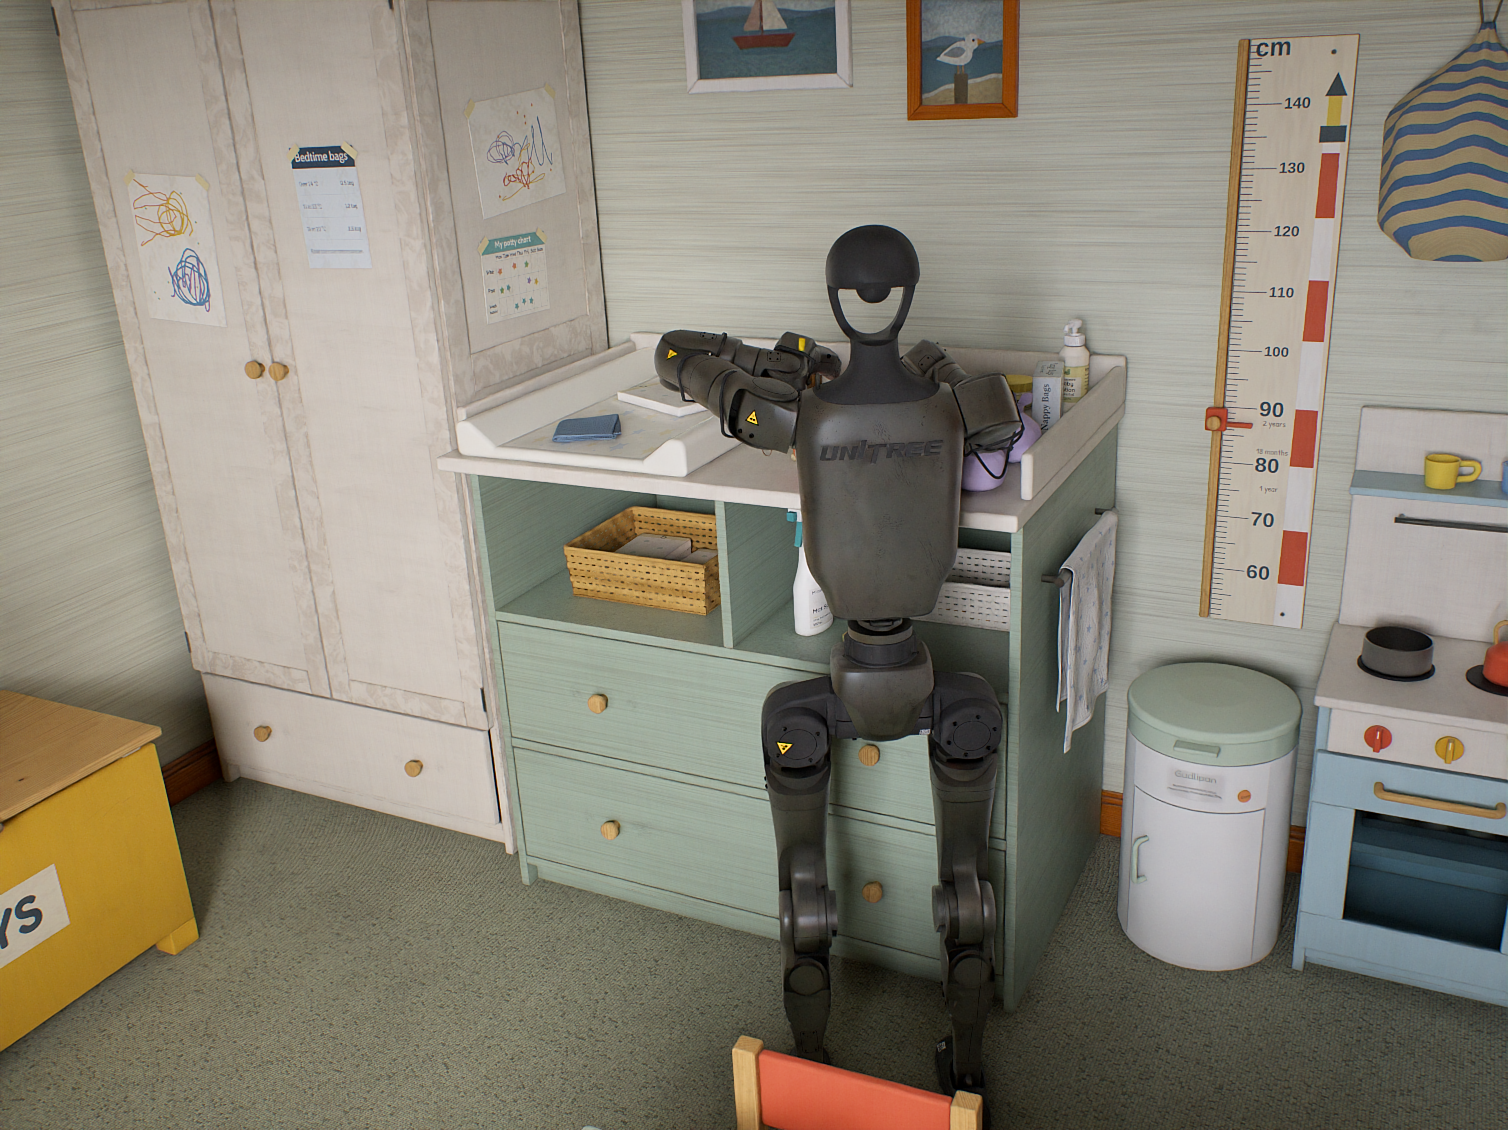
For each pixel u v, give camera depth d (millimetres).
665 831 2508
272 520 2793
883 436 1658
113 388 2850
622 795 2526
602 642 2423
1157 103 2294
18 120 2597
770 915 2461
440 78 2363
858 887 2349
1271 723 2230
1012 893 2211
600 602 2527
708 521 2661
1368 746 2156
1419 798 2113
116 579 2911
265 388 2670
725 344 1823
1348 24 2131
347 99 2352
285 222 2509
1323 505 2392
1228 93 2240
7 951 2249
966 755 1852
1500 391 2208
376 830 2950
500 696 2582
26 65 2599
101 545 2868
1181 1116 2058
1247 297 2320
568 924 2594
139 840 2461
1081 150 2375
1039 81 2368
